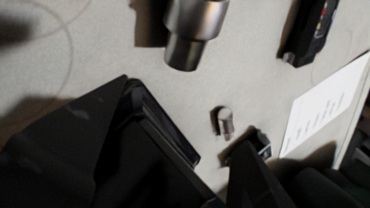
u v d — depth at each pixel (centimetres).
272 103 32.5
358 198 46.2
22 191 5.5
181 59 18.4
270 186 12.4
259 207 12.2
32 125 7.5
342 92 43.1
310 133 44.1
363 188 49.0
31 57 15.4
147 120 20.3
